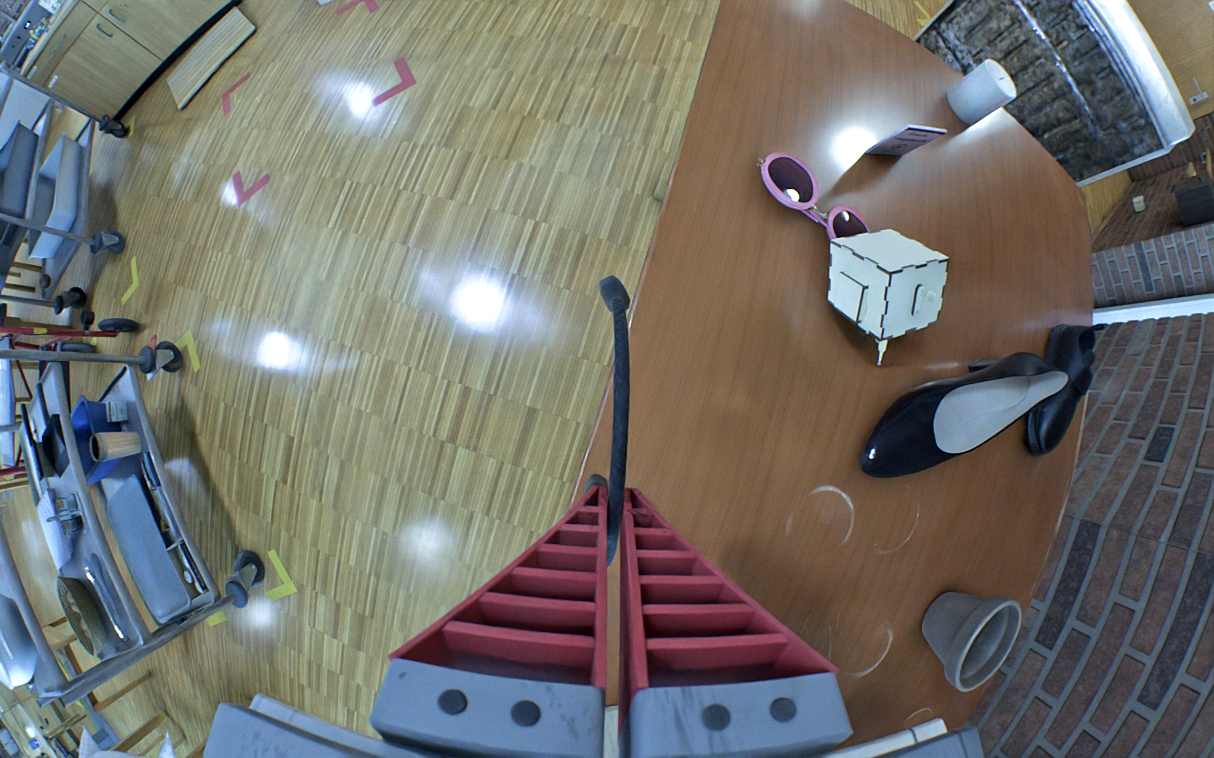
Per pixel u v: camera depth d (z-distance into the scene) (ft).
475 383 3.648
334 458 3.664
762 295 1.178
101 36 1.945
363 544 3.673
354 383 3.653
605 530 0.325
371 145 3.623
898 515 1.184
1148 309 2.302
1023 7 1.443
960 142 1.163
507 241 3.631
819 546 1.187
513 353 3.643
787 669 0.212
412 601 3.678
